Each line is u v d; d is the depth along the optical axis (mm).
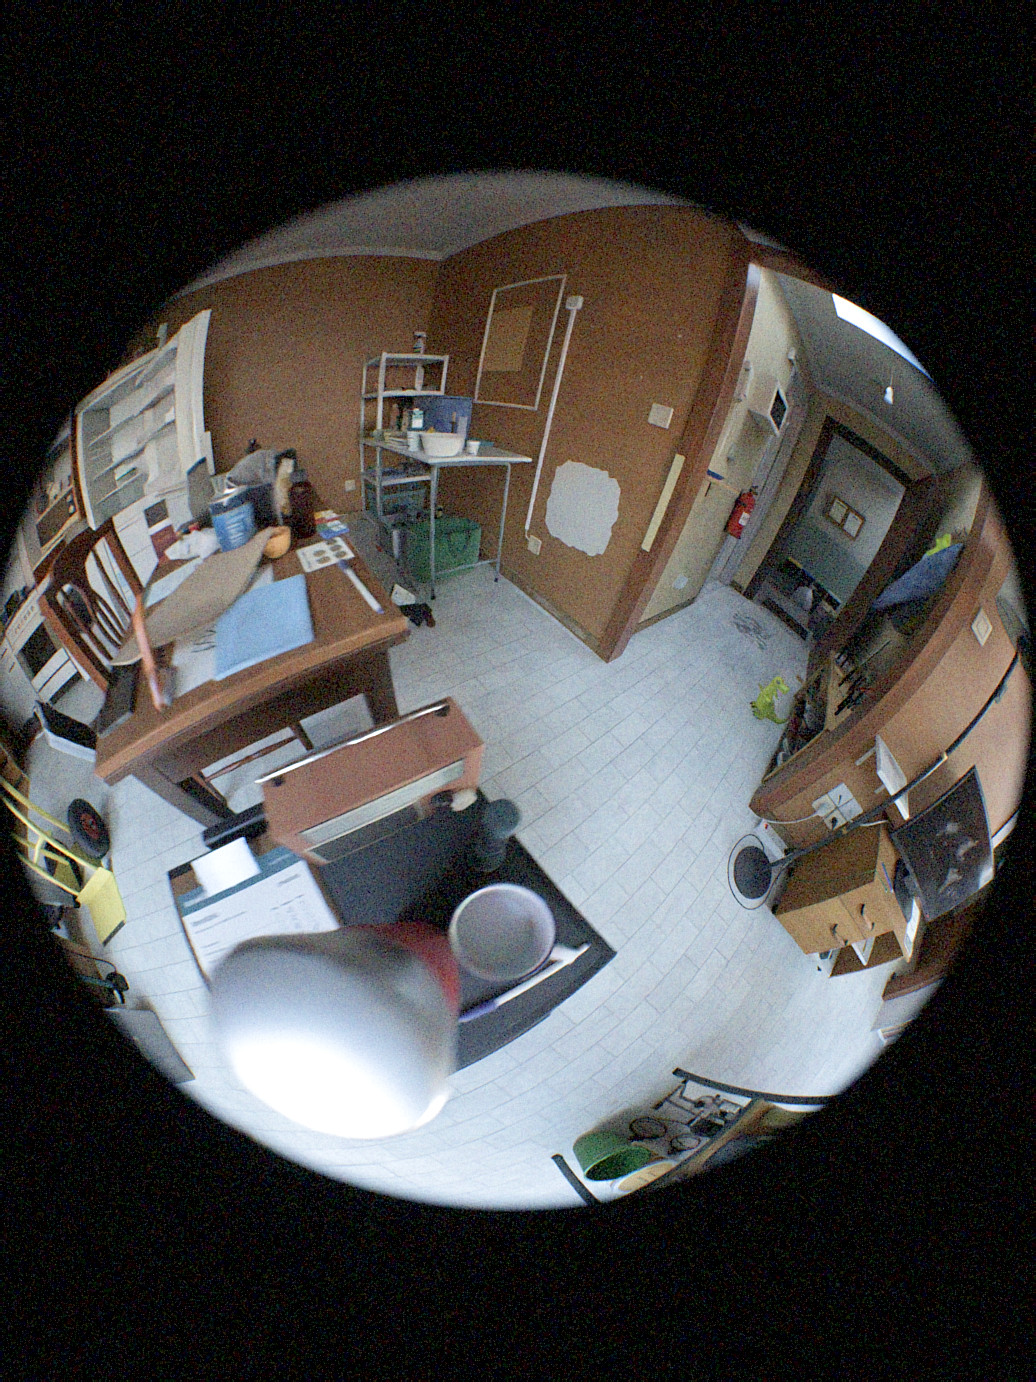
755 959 641
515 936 262
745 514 1376
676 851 937
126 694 189
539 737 1173
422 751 262
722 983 598
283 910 225
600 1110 297
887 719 507
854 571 2462
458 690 1255
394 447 1206
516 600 1721
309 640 304
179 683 232
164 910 419
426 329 1256
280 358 868
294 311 607
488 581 1809
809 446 1328
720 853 937
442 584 1723
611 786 1081
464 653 1393
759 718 1428
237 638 284
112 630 334
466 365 1253
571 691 1347
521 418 1219
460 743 274
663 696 1423
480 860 285
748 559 2385
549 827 955
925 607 590
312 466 1668
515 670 1374
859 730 610
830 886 544
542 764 1101
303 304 595
